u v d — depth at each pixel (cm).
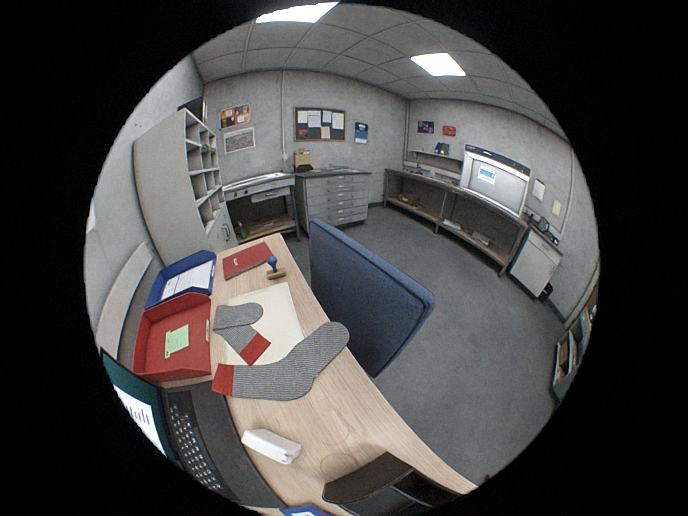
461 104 122.0
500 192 147.7
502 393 47.7
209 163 76.7
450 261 181.3
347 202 213.4
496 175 141.6
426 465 8.6
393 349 32.4
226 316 34.3
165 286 40.3
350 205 214.3
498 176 139.1
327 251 42.6
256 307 38.8
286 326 35.6
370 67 102.1
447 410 56.7
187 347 25.0
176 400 11.7
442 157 222.6
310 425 18.4
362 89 164.1
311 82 128.3
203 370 20.3
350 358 30.0
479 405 50.1
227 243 106.6
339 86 148.5
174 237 50.0
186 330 28.7
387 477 5.6
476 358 81.0
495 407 41.7
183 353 23.2
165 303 28.3
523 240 130.5
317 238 45.7
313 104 157.3
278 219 209.3
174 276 45.8
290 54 60.2
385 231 239.3
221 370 23.2
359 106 186.8
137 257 25.5
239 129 131.8
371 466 10.1
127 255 20.0
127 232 19.6
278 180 150.6
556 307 72.8
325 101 160.8
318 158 220.0
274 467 9.3
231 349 28.6
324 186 182.7
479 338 94.1
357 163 258.4
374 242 211.8
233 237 136.1
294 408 20.8
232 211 194.9
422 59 52.3
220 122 108.5
